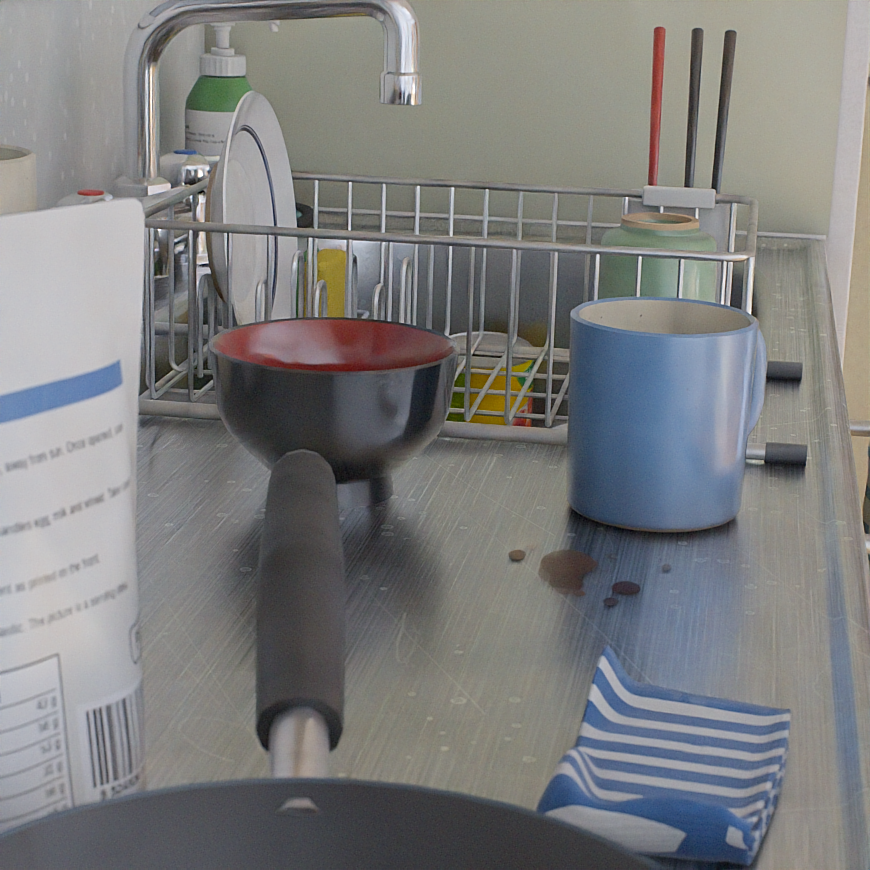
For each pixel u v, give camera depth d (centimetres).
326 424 84.2
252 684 68.3
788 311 132.9
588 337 84.8
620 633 74.1
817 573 81.4
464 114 160.5
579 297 158.5
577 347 85.8
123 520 55.2
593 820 57.0
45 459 52.4
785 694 68.9
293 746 52.4
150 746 63.2
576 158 159.9
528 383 106.1
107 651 54.1
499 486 91.9
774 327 127.8
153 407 101.3
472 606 76.4
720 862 56.8
